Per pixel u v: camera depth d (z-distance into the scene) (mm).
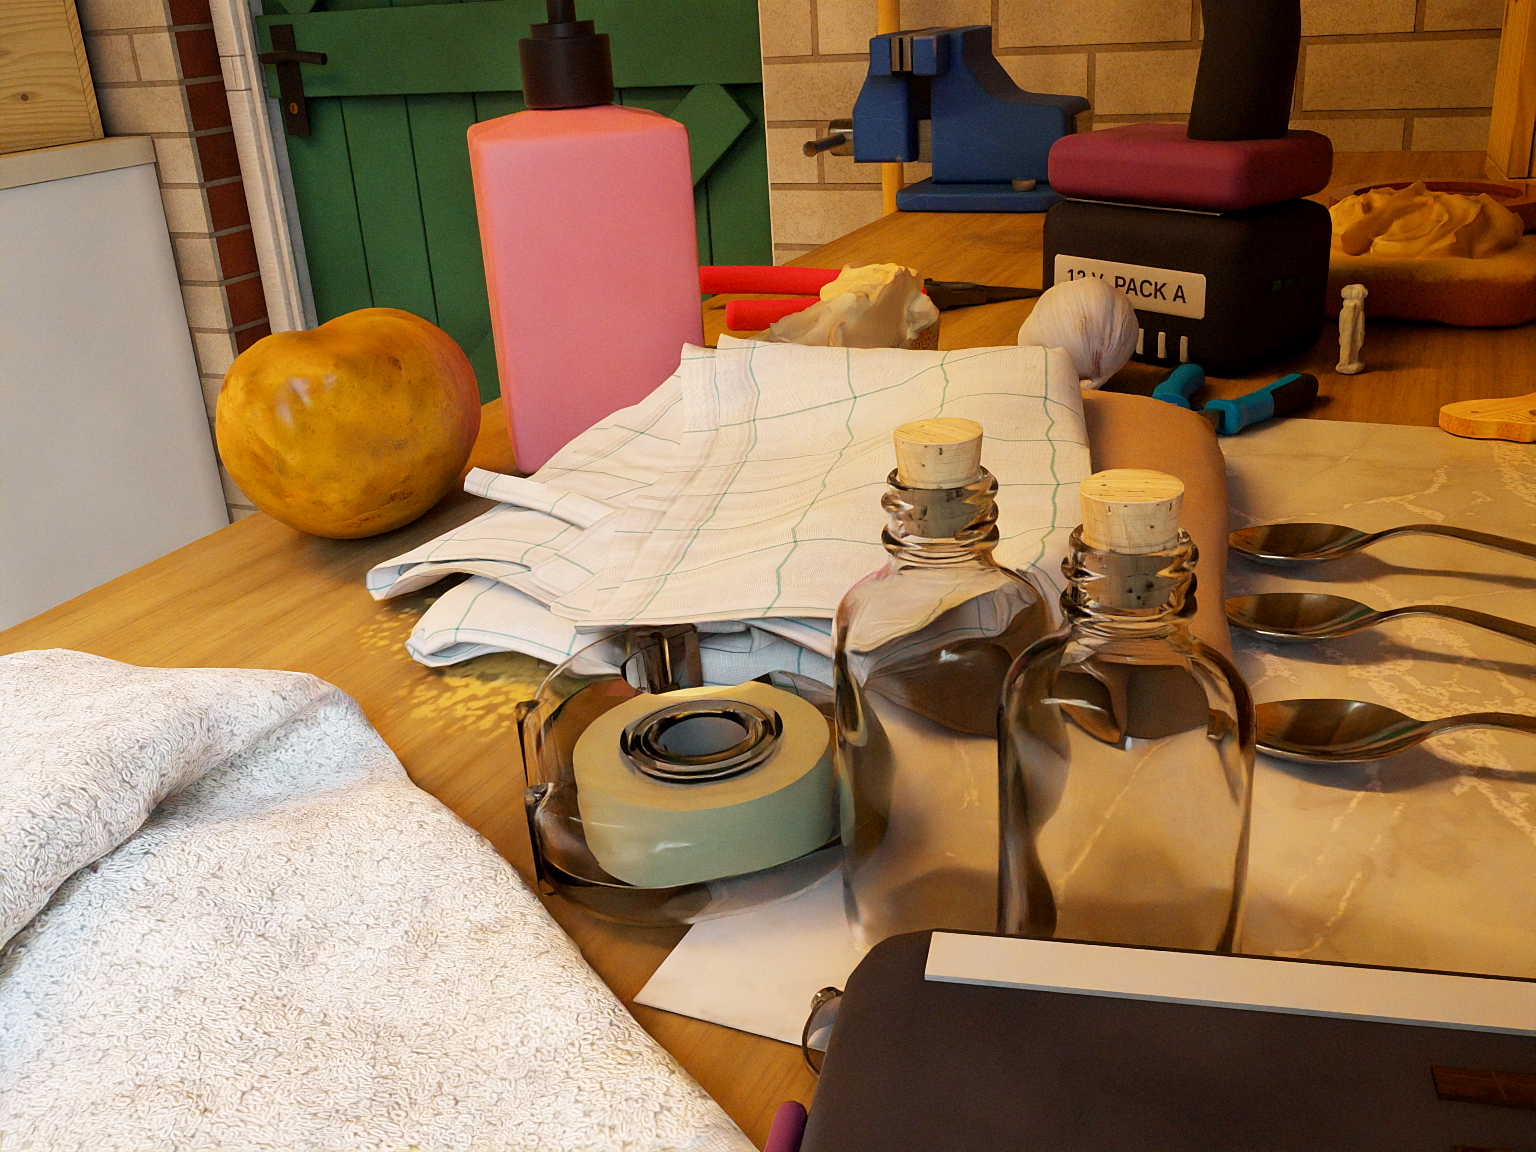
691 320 561
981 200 1089
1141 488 215
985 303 807
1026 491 402
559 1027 242
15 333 2074
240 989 252
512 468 581
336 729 346
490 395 2310
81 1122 219
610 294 550
